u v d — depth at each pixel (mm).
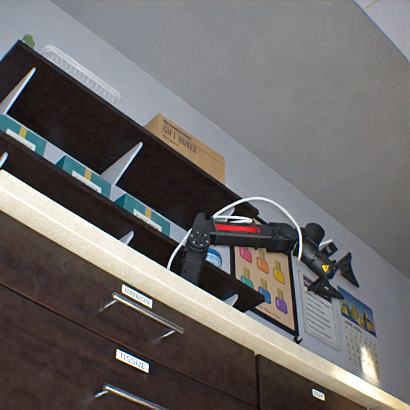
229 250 2460
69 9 2455
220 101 2796
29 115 1936
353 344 2812
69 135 1996
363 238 3453
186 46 2591
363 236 3441
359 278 3203
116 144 2024
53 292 1001
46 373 909
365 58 2620
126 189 2168
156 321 1091
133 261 1117
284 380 1333
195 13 2478
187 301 1183
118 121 1957
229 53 2616
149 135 2002
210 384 1160
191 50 2605
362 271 3272
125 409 983
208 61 2645
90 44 2477
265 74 2691
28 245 1011
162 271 1160
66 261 1056
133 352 1063
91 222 1745
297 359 1341
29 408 855
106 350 1021
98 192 1690
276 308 2489
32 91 1870
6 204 998
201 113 2844
